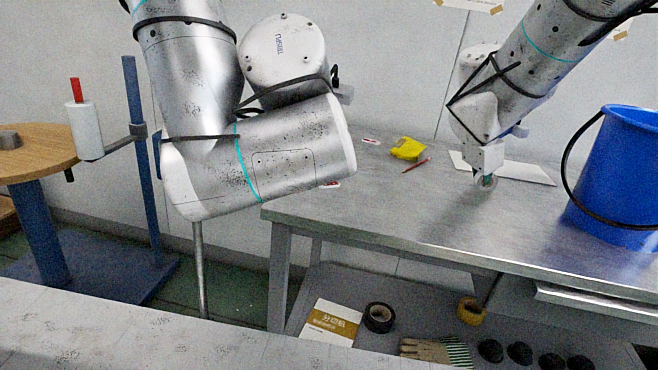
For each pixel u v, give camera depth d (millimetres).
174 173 370
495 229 776
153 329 447
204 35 367
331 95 383
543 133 1198
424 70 1185
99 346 417
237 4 1208
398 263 1587
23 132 1299
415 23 1124
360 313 1354
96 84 1474
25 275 1516
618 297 687
